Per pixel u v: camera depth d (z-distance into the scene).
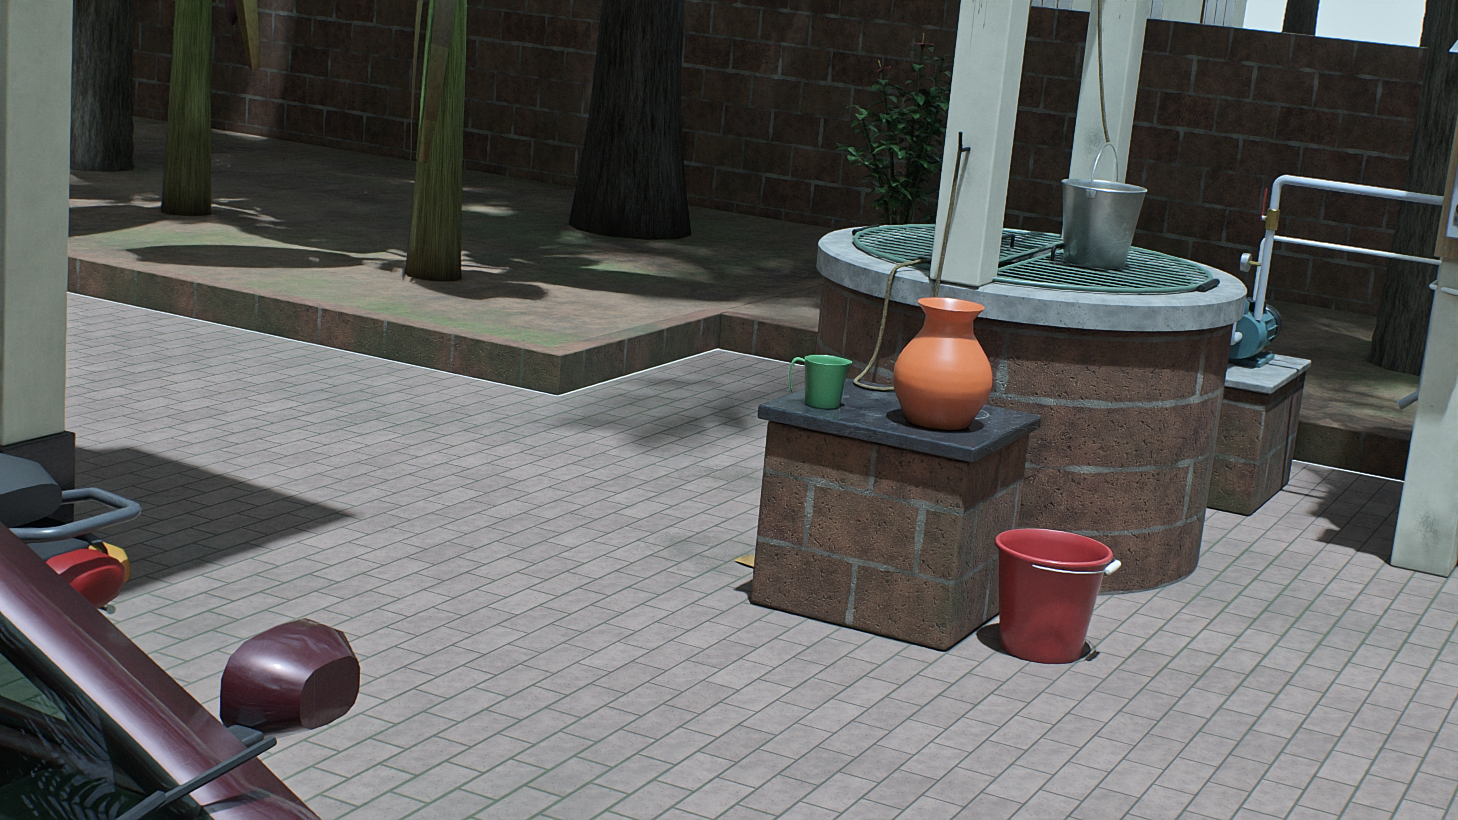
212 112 14.029
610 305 9.102
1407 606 6.250
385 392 7.703
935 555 5.423
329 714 2.178
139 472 6.393
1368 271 10.779
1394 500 7.517
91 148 11.570
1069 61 11.313
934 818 4.422
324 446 6.887
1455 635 6.013
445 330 8.106
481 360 8.030
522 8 12.809
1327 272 10.873
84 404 7.130
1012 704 5.132
